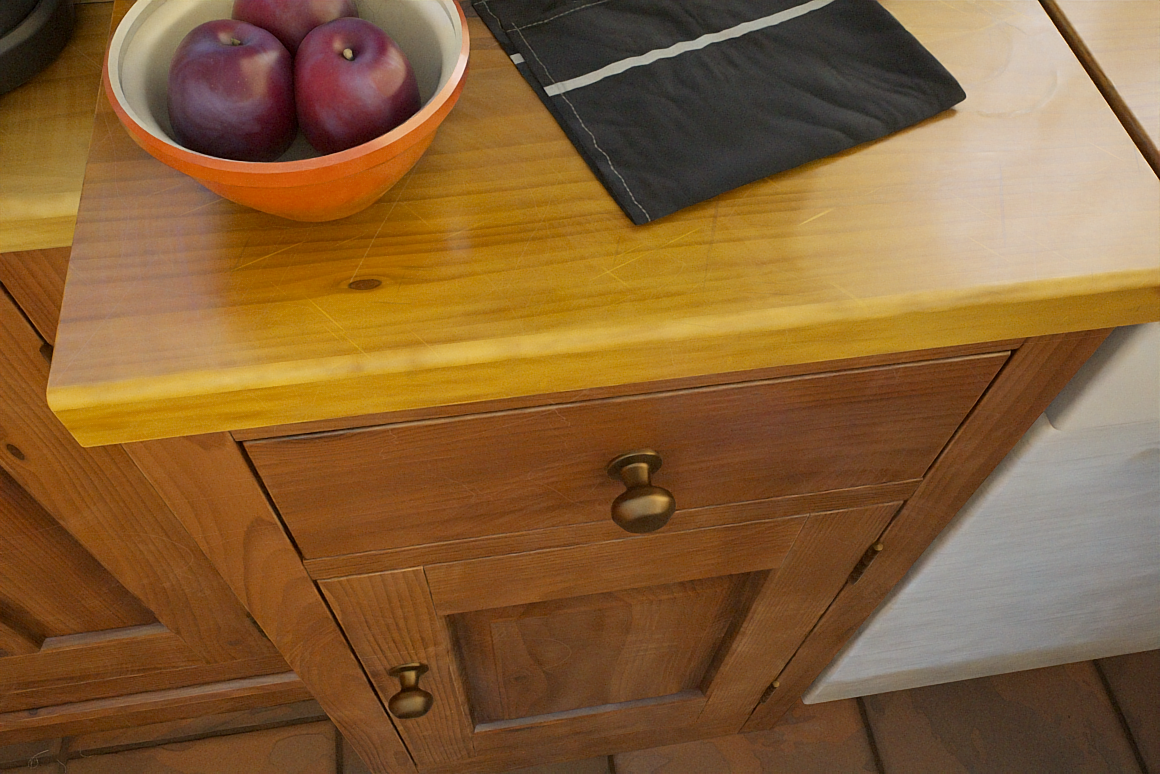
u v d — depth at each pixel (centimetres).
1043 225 39.0
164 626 91.7
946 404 48.3
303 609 57.7
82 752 107.7
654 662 80.3
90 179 38.8
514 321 35.5
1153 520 68.5
